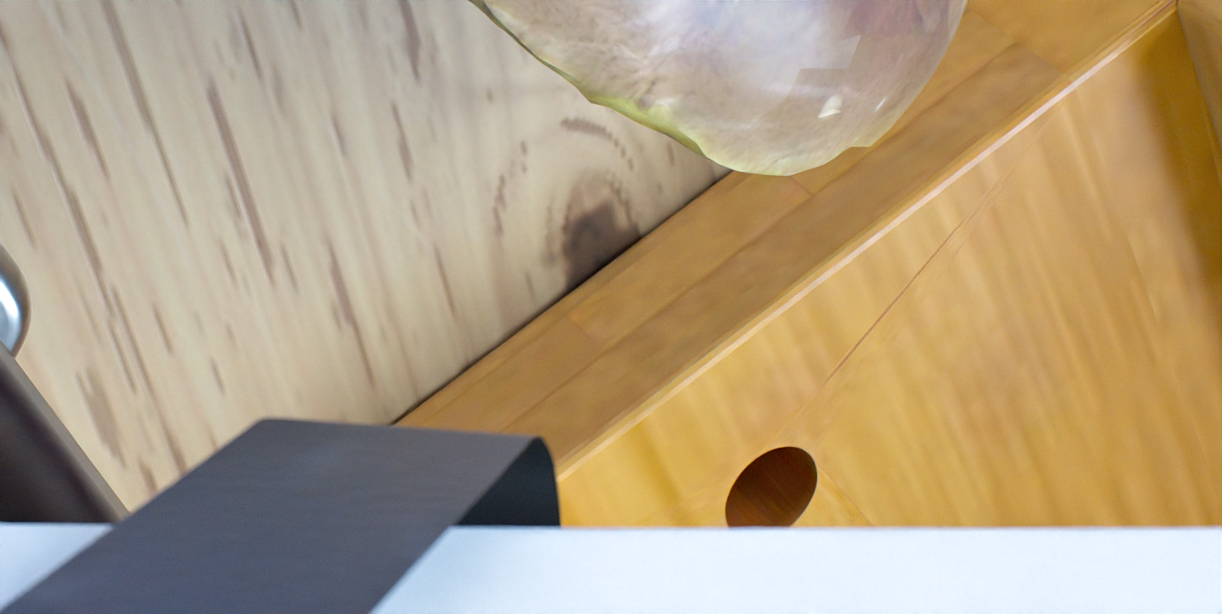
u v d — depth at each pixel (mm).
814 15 189
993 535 56
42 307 229
